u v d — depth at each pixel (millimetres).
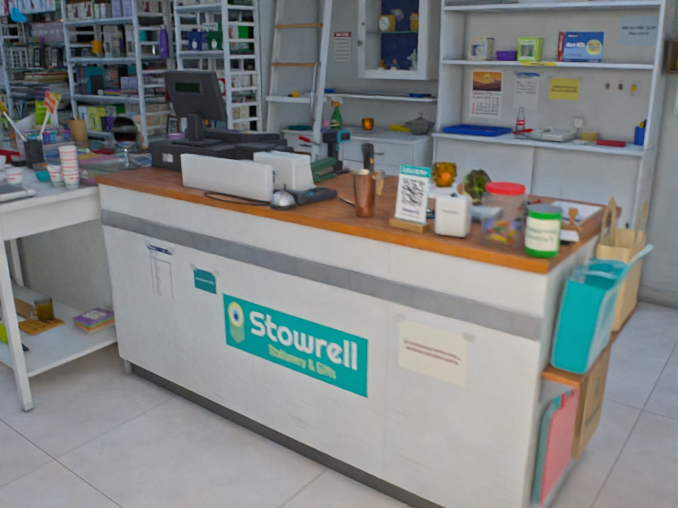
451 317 1648
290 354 2071
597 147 3216
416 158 3834
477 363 1643
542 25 3535
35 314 3007
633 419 2424
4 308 2346
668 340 3091
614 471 2120
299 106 4485
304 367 2046
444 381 1722
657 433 2330
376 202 2032
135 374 2784
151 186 2287
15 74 5725
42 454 2216
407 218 1738
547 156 3419
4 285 2317
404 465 1889
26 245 3375
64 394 2615
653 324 3276
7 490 2025
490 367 1622
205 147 2489
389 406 1867
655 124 3180
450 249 1594
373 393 1892
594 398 1975
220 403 2381
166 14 4508
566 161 3363
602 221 1807
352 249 1802
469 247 1567
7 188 2337
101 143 3482
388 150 3878
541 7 3293
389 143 3861
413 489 1892
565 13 3443
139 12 4335
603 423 2401
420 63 3797
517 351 1563
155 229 2341
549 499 1935
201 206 2159
